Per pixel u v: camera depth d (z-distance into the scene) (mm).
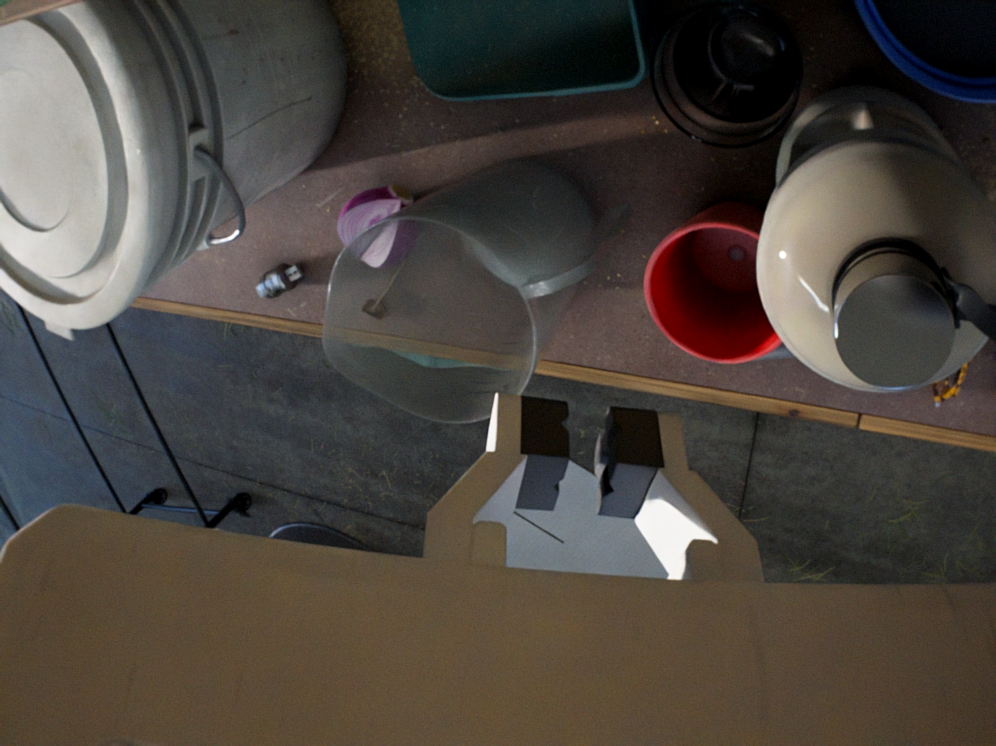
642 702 103
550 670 106
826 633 114
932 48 447
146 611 103
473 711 100
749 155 549
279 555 114
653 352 668
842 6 463
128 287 484
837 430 1605
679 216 597
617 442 151
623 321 664
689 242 591
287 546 116
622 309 659
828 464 1655
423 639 107
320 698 98
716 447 1753
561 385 1836
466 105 618
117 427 2717
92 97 418
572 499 1991
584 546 2060
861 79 484
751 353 530
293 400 2226
